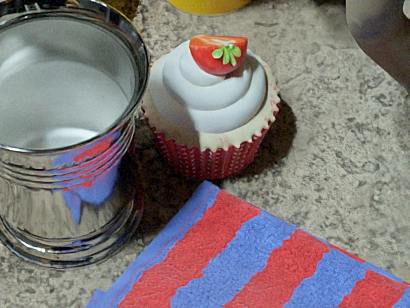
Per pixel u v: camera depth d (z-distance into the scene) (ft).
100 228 1.739
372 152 1.917
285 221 1.775
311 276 1.718
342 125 1.949
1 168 1.597
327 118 1.958
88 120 1.847
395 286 1.708
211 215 1.778
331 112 1.965
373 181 1.883
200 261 1.730
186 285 1.691
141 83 1.566
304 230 1.827
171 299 1.669
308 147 1.922
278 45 2.055
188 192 1.872
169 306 1.660
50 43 1.710
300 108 1.971
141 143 1.931
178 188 1.877
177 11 2.106
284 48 2.051
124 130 1.600
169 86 1.783
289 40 2.062
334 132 1.940
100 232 1.777
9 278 1.777
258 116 1.796
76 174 1.588
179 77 1.778
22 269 1.787
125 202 1.755
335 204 1.856
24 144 1.851
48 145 1.854
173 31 2.078
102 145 1.565
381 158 1.910
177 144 1.781
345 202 1.858
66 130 1.867
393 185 1.879
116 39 1.643
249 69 1.781
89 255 1.782
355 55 2.042
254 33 2.074
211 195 1.789
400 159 1.909
